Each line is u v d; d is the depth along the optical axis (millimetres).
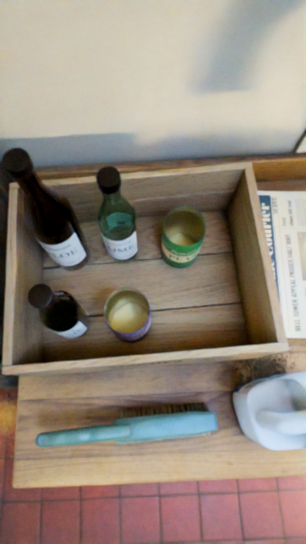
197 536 1289
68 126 555
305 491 1322
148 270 644
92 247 661
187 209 570
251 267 550
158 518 1310
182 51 439
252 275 548
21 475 558
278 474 548
